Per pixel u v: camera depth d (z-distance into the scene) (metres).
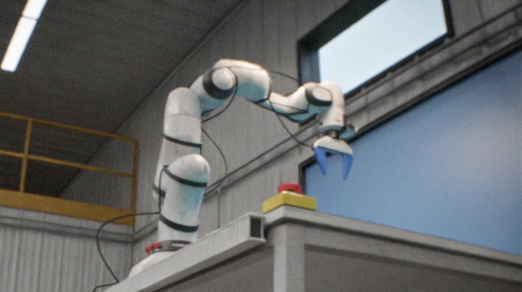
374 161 2.791
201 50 6.702
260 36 5.497
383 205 2.705
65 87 7.825
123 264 7.702
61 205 7.456
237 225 1.012
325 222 0.970
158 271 1.323
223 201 5.819
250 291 1.542
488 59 2.135
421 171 2.495
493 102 2.144
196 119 1.836
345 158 2.105
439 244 1.071
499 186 2.099
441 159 2.390
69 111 8.505
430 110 2.467
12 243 7.133
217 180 5.818
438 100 2.425
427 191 2.452
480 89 2.208
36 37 6.641
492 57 2.116
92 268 7.533
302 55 4.862
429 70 3.506
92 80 7.609
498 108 2.120
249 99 2.037
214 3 5.987
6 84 7.699
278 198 1.050
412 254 1.052
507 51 2.050
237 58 5.892
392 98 3.830
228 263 1.113
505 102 2.089
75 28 6.482
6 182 11.388
